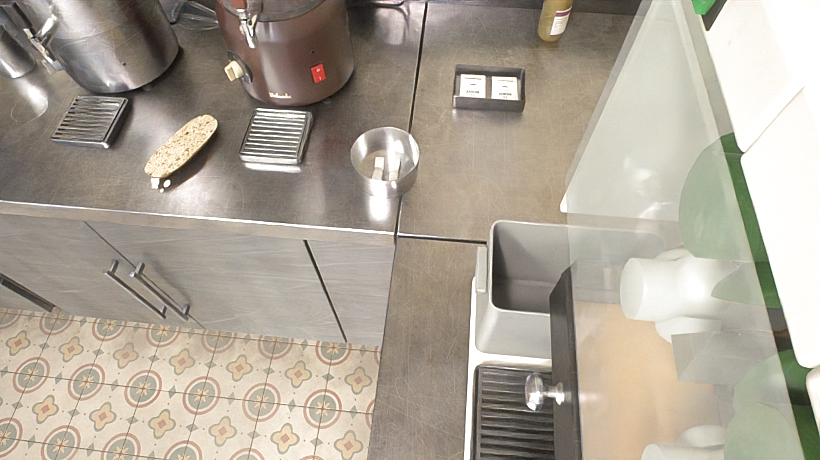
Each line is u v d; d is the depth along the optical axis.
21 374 1.620
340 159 0.924
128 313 1.473
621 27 1.106
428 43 1.083
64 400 1.578
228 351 1.657
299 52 0.863
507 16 1.127
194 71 1.047
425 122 0.968
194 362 1.639
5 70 1.026
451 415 0.695
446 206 0.870
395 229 0.849
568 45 1.077
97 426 1.537
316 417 1.549
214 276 1.145
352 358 1.642
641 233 0.595
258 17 0.778
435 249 0.827
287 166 0.917
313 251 0.982
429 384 0.717
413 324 0.762
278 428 1.533
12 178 0.910
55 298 1.422
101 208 0.875
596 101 0.993
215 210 0.870
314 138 0.950
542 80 1.023
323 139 0.949
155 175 0.883
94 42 0.888
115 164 0.924
